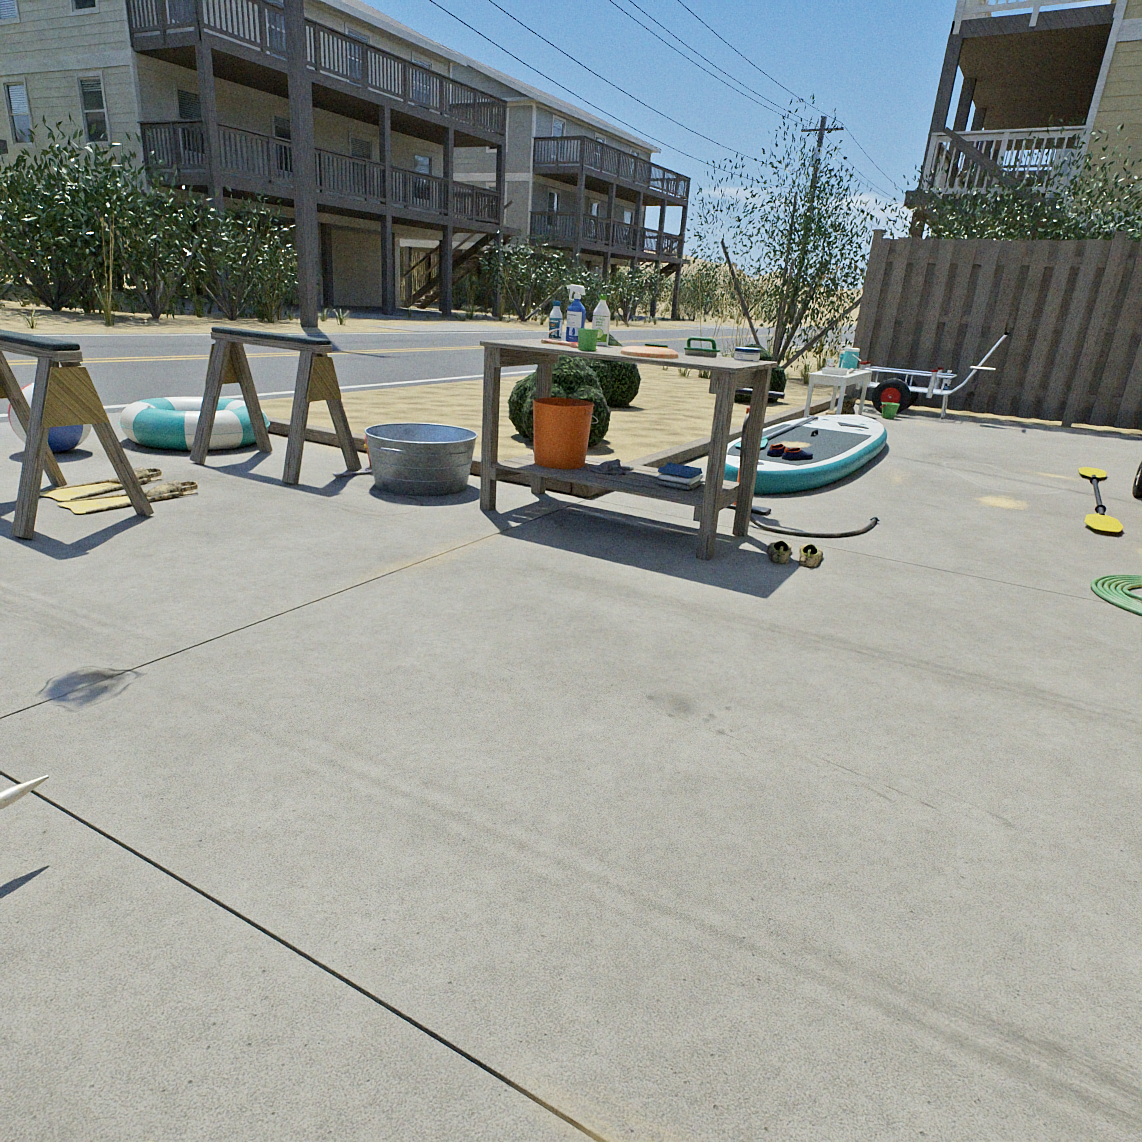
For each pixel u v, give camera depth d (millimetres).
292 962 1289
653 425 6903
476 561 3199
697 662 2440
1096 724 2236
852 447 5489
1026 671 2539
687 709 2156
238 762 1796
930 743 2073
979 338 8779
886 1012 1275
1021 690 2407
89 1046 1138
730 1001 1272
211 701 2039
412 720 2011
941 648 2668
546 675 2292
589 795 1759
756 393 3588
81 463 4291
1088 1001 1328
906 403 8456
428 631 2528
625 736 2004
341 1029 1182
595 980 1292
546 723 2039
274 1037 1164
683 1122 1085
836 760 1964
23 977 1239
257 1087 1094
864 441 5801
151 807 1632
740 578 3211
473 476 4618
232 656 2282
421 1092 1100
